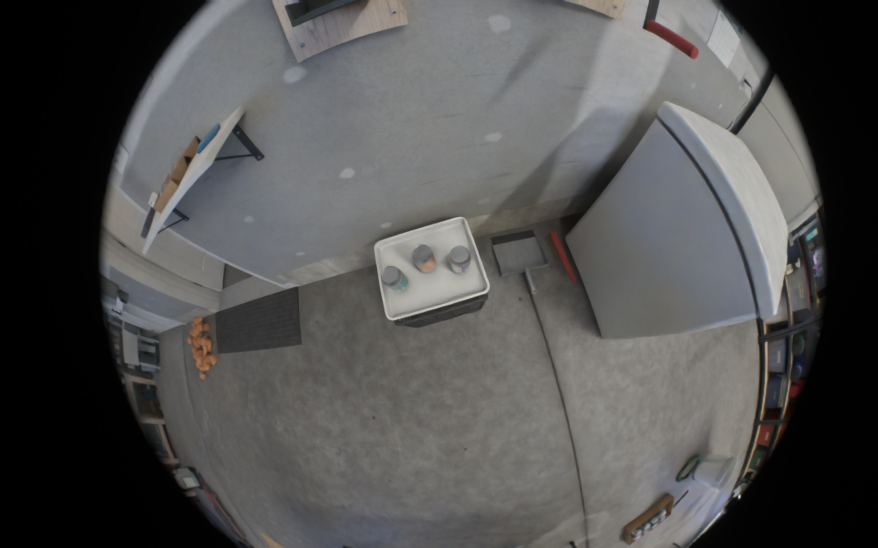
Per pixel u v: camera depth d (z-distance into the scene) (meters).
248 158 0.315
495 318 0.963
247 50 0.114
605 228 0.715
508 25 0.245
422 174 0.601
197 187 0.264
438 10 0.203
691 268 0.367
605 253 0.750
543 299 0.985
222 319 0.939
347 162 0.471
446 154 0.553
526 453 0.725
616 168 0.786
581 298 0.978
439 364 0.897
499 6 0.205
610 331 0.793
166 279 0.465
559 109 0.467
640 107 0.452
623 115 0.491
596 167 0.757
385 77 0.307
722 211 0.243
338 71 0.258
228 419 0.664
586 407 0.787
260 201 0.444
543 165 0.691
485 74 0.352
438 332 0.947
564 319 0.947
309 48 0.180
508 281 1.022
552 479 0.652
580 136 0.577
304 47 0.174
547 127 0.527
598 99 0.434
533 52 0.307
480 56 0.309
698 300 0.348
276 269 0.797
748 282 0.184
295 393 0.819
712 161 0.229
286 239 0.645
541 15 0.220
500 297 0.996
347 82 0.287
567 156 0.665
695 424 0.598
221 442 0.545
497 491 0.647
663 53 0.234
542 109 0.463
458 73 0.339
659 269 0.489
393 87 0.334
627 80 0.359
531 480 0.661
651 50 0.241
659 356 0.831
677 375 0.769
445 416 0.810
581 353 0.885
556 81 0.382
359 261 0.989
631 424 0.714
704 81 0.257
